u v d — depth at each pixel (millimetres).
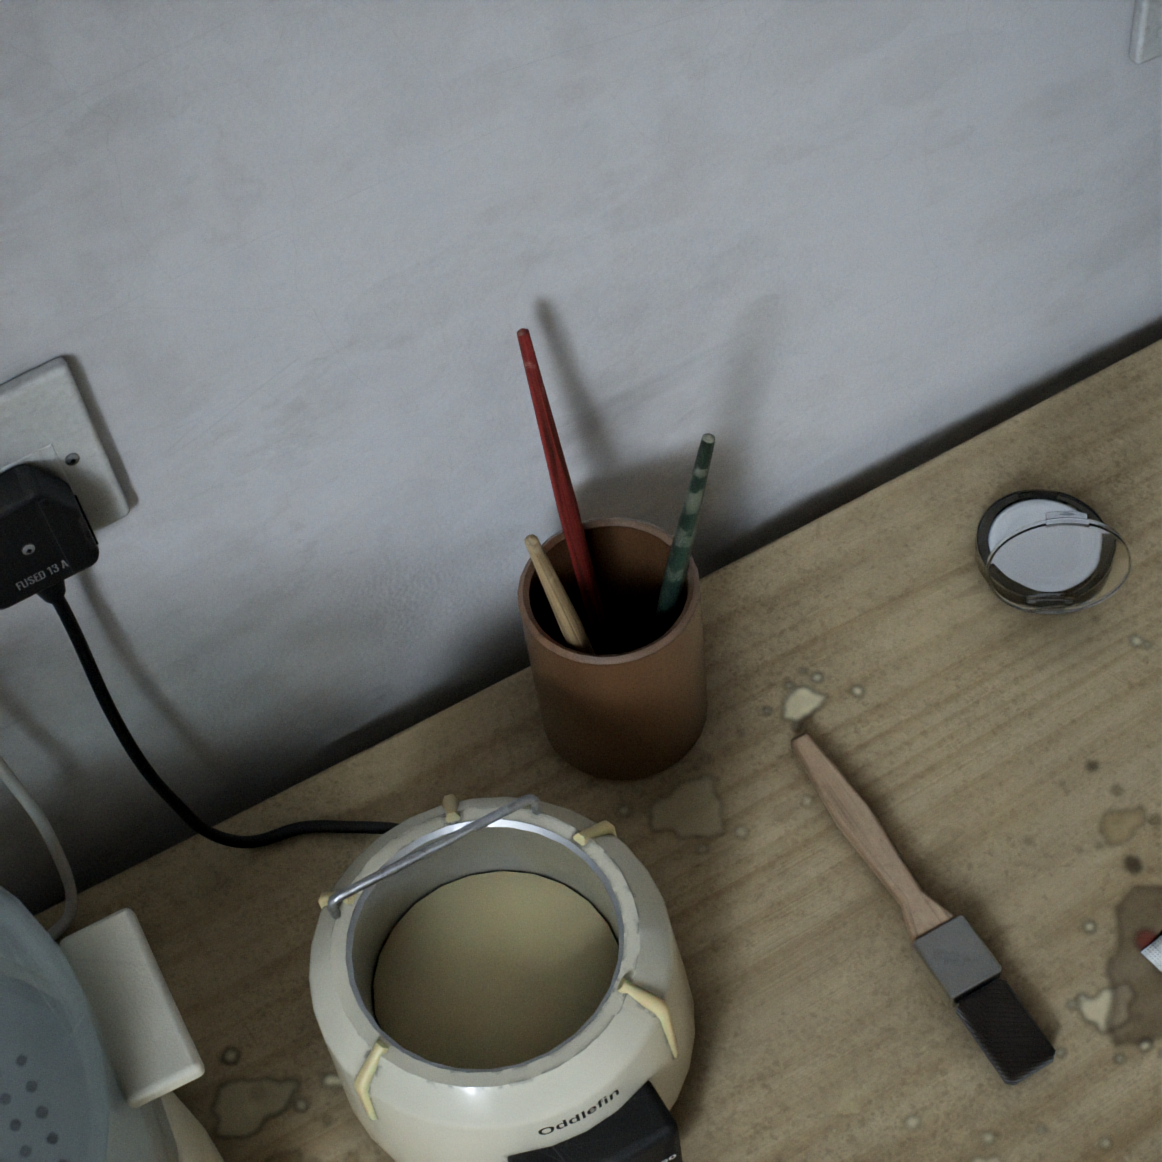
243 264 617
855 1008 714
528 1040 651
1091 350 963
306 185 607
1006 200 824
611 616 818
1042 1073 685
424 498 759
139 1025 535
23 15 498
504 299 699
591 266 711
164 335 620
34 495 600
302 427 690
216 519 700
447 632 834
